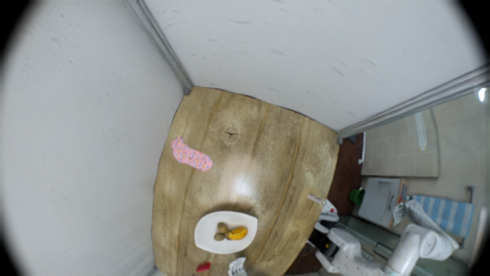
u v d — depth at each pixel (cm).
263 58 28.8
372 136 112.8
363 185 117.2
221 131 52.2
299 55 22.7
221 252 39.7
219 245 42.5
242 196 49.0
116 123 21.7
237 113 53.1
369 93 19.7
